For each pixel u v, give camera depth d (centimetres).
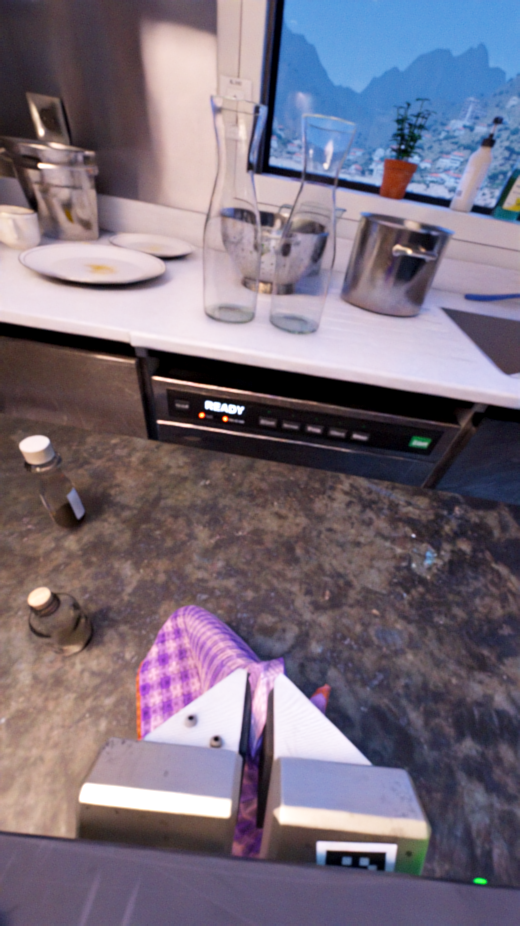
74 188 74.3
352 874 5.1
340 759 7.3
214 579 40.4
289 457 68.1
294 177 102.9
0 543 39.9
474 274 95.9
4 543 40.0
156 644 32.9
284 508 50.2
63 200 74.8
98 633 34.3
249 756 8.8
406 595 42.4
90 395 58.5
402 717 32.6
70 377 56.2
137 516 45.5
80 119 80.2
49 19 70.0
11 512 43.2
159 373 58.5
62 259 67.0
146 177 86.9
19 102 78.9
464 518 54.0
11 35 71.9
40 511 43.9
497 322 86.1
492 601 43.5
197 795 5.9
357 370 50.2
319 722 8.2
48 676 31.1
